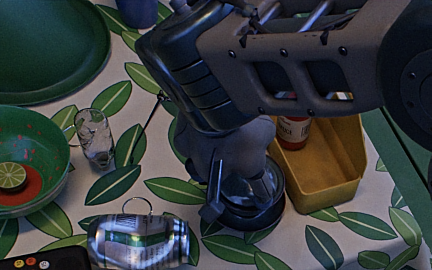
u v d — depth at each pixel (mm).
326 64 383
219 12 427
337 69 380
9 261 763
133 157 847
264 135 654
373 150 960
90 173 858
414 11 301
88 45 939
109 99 921
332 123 899
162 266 777
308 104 405
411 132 355
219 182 635
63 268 770
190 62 436
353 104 383
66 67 909
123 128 902
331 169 924
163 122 919
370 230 890
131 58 964
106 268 773
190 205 861
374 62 349
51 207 825
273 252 847
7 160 837
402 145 1373
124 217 782
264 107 432
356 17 355
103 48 956
